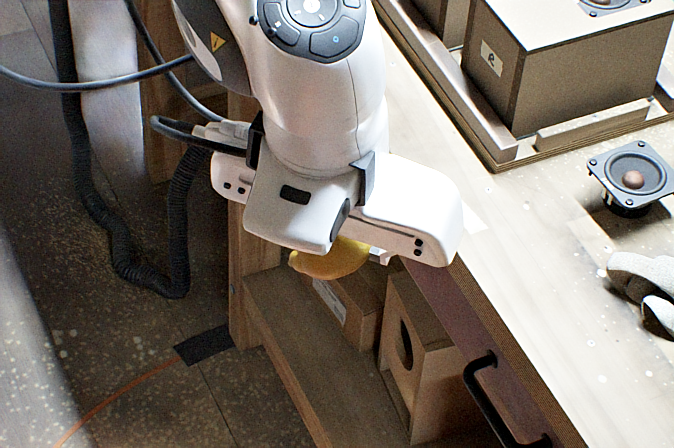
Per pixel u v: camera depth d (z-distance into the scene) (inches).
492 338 51.32
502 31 50.42
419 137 53.02
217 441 84.59
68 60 92.11
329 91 35.36
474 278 48.60
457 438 76.88
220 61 37.19
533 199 51.20
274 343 81.17
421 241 42.03
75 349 88.56
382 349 77.68
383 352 77.68
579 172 52.25
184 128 43.12
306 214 38.78
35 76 105.05
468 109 52.54
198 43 37.96
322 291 81.54
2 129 101.17
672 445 44.40
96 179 98.39
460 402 74.87
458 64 55.19
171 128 41.07
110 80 42.42
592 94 52.59
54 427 84.62
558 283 48.60
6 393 86.06
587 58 50.93
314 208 38.78
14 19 109.19
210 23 36.99
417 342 71.24
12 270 92.52
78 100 94.40
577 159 52.70
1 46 107.07
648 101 54.33
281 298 82.73
